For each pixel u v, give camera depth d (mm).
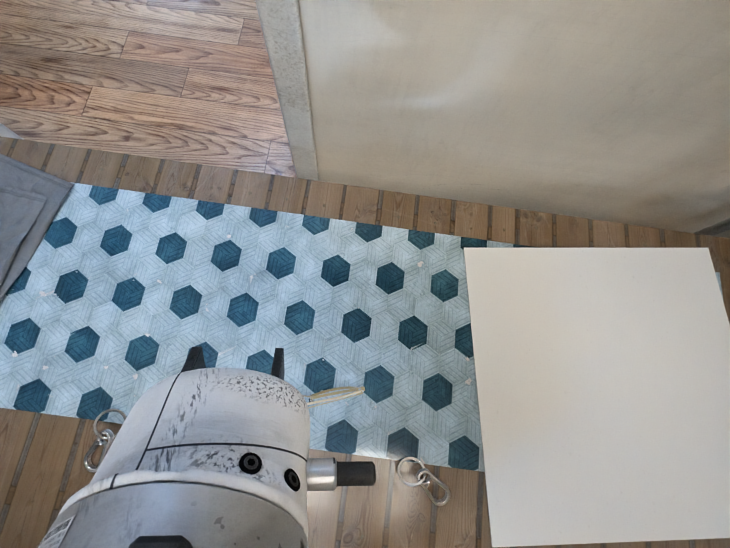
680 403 430
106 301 432
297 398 154
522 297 455
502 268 464
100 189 469
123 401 405
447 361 432
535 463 406
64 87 1318
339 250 462
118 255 447
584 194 820
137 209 464
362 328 438
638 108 558
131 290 437
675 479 408
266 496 106
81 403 402
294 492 121
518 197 869
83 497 100
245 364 421
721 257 484
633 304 459
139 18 1413
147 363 416
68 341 419
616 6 415
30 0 1412
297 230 466
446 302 451
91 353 416
